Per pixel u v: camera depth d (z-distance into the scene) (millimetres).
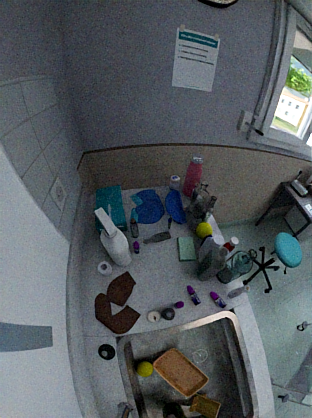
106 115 565
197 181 640
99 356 285
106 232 357
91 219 609
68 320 289
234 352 313
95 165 766
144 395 289
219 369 358
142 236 568
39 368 54
